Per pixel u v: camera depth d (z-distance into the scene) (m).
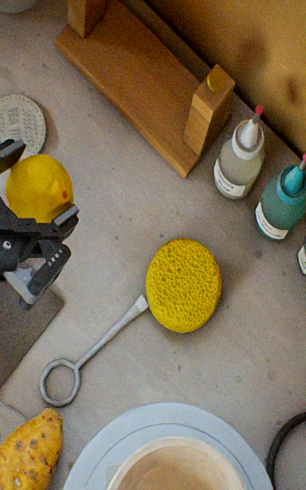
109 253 1.012
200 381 0.990
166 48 1.052
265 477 0.859
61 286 1.000
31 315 0.989
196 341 0.999
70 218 0.942
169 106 1.038
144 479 0.824
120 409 0.978
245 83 1.050
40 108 1.041
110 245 1.014
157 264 0.984
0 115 1.029
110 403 0.978
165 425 0.862
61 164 1.029
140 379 0.986
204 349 0.998
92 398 0.978
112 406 0.978
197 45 1.072
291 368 1.001
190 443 0.805
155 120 1.033
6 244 0.870
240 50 1.014
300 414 0.982
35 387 0.976
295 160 1.051
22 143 0.955
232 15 0.983
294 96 0.996
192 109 0.968
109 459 0.852
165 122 1.033
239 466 0.859
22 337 0.983
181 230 1.024
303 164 0.913
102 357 0.988
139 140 1.042
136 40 1.051
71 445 0.966
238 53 1.021
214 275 0.986
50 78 1.049
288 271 1.023
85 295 1.000
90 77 1.041
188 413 0.866
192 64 1.066
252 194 1.038
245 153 0.956
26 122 1.030
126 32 1.052
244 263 1.021
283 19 0.923
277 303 1.015
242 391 0.992
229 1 0.970
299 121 1.020
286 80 0.987
